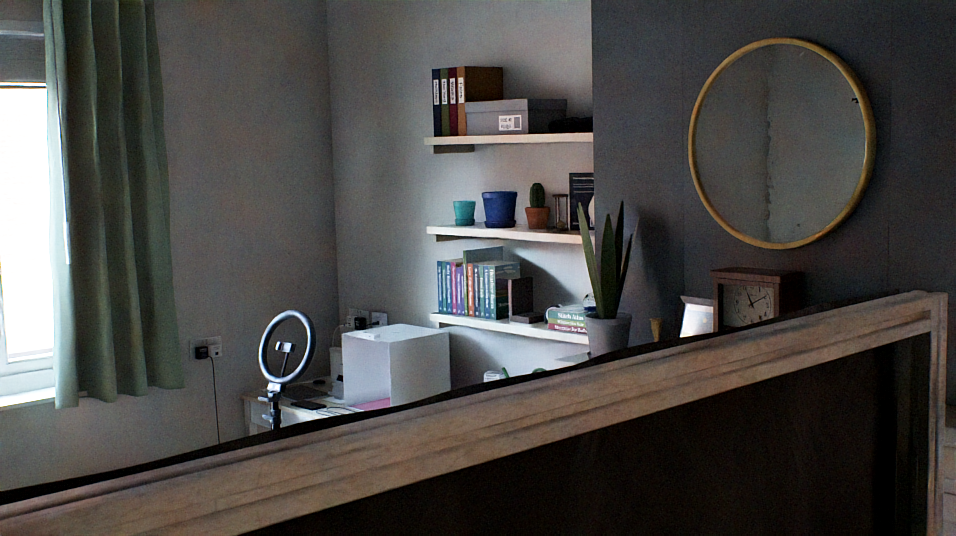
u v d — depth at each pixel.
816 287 2.926
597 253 3.467
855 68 2.788
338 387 4.581
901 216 2.738
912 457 1.324
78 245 4.228
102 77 4.204
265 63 4.758
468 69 4.053
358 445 0.729
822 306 1.248
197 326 4.622
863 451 1.318
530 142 3.785
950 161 2.637
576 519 0.960
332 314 5.081
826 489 1.283
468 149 4.317
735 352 1.016
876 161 2.771
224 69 4.628
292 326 4.939
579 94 3.922
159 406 4.530
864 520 1.331
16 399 4.154
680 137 3.196
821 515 1.281
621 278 3.264
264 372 3.976
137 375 4.281
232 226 4.702
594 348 3.287
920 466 1.308
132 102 4.292
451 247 4.496
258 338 4.825
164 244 4.322
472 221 4.188
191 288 4.592
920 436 1.305
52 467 4.246
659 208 3.275
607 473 1.009
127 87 4.291
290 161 4.875
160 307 4.325
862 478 1.321
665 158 3.242
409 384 4.283
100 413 4.362
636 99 3.298
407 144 4.634
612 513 1.020
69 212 4.065
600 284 3.471
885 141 2.749
